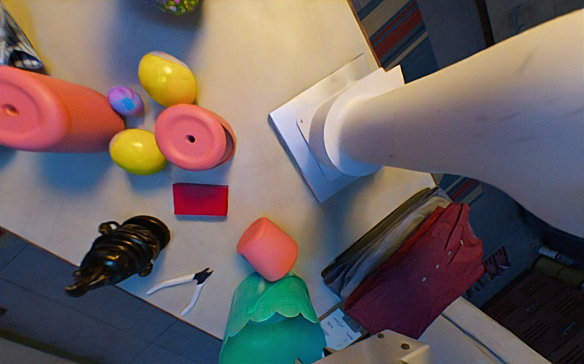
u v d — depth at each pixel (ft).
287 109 0.925
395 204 1.324
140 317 3.761
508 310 6.022
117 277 0.727
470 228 1.285
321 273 1.327
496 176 0.308
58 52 0.724
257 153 1.005
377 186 1.244
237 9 0.807
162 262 1.067
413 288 1.251
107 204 0.917
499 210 5.283
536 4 2.806
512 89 0.244
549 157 0.238
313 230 1.233
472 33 3.555
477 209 5.063
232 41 0.836
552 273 6.168
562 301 5.490
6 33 0.617
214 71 0.854
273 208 1.122
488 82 0.272
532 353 1.408
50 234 0.900
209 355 4.467
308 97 0.931
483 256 5.764
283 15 0.850
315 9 0.870
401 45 3.313
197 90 0.861
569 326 5.041
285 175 1.077
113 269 0.711
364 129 0.589
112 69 0.774
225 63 0.854
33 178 0.822
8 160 0.785
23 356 3.133
